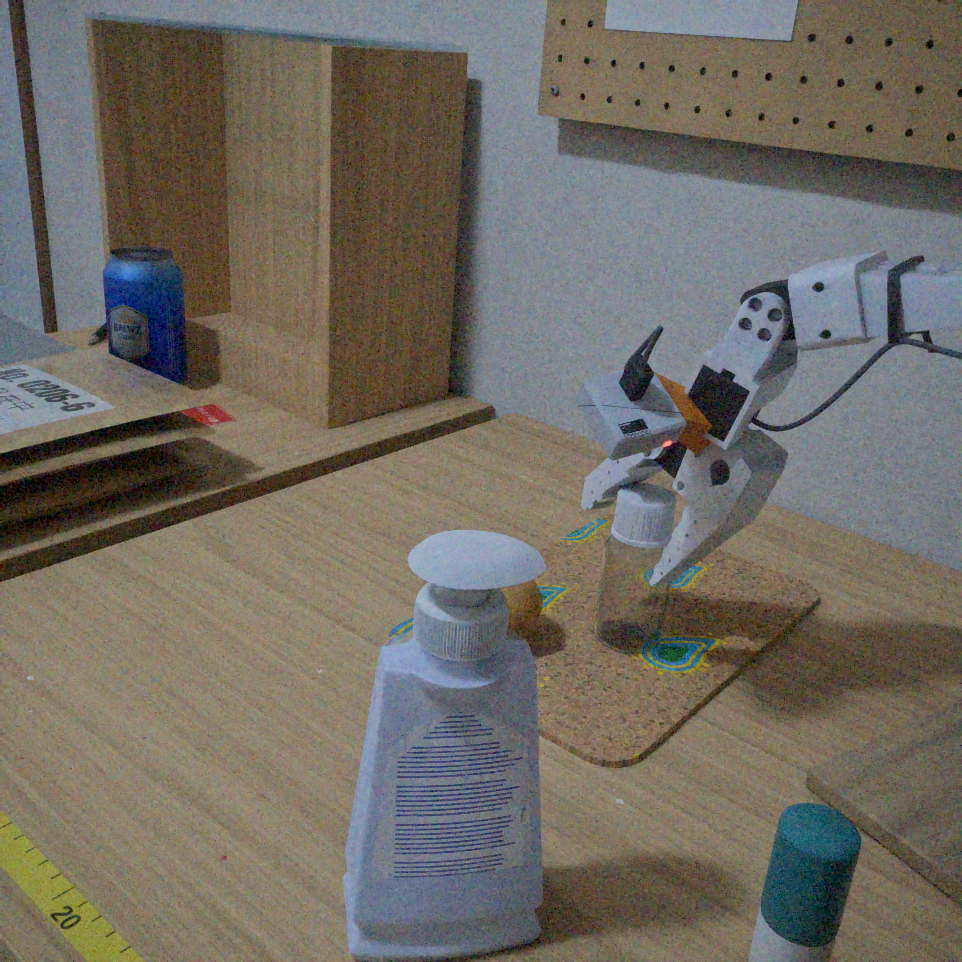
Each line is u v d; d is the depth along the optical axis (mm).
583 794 475
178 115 1041
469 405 956
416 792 360
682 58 728
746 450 487
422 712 351
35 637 560
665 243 805
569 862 435
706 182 769
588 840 448
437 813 363
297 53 984
